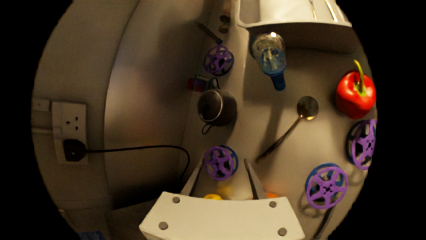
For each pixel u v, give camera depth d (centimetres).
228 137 30.2
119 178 26.3
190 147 39.6
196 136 38.0
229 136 30.1
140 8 20.3
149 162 33.7
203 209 6.6
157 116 33.3
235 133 29.0
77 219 13.8
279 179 20.3
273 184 20.9
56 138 11.7
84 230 14.4
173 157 41.0
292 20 11.1
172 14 27.6
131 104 26.8
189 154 39.7
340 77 12.5
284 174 19.7
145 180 33.3
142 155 31.5
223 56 29.2
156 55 28.6
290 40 16.8
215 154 28.8
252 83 26.7
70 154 13.4
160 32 27.1
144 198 33.6
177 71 35.0
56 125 11.7
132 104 27.0
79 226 13.4
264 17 23.4
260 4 23.6
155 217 5.6
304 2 14.5
